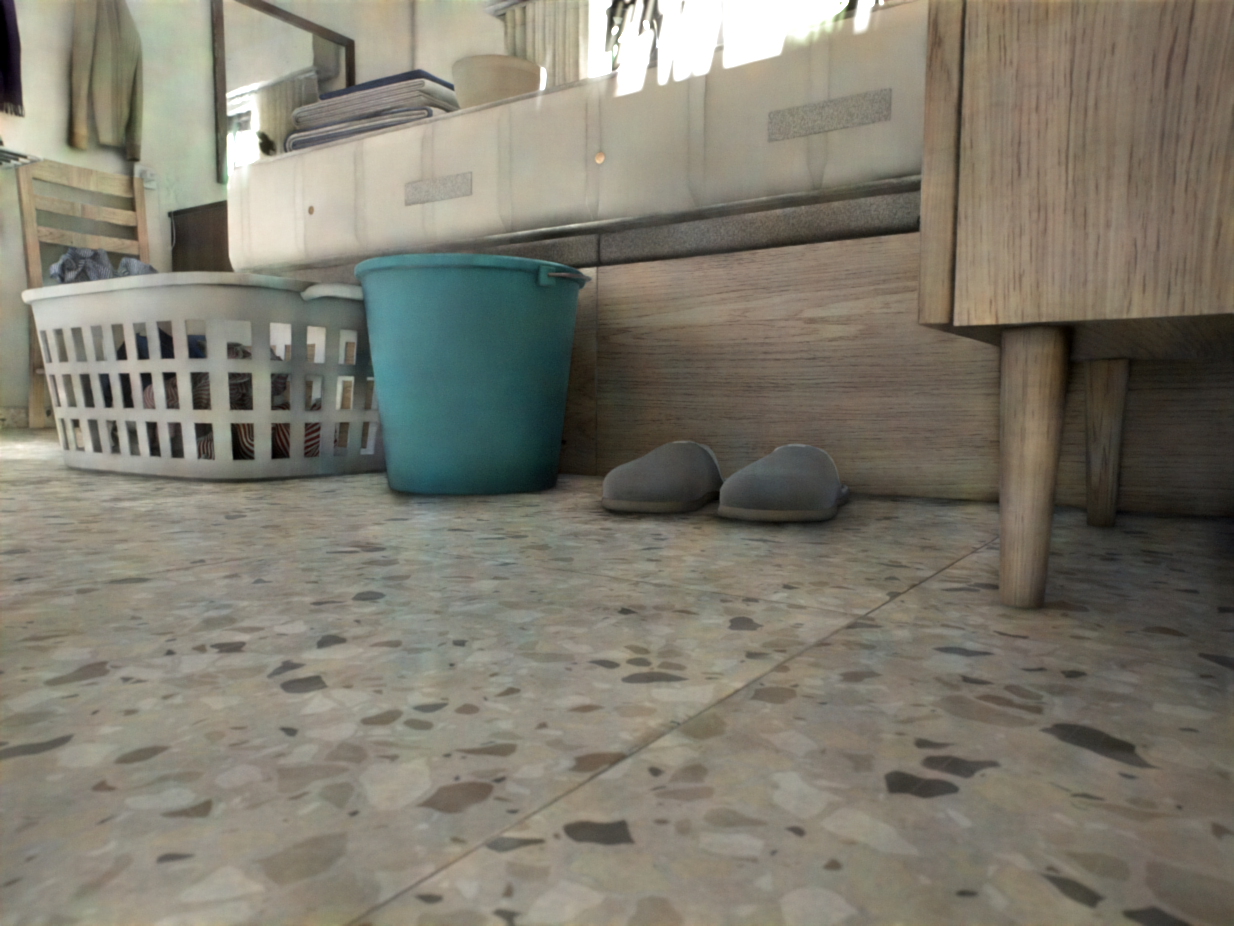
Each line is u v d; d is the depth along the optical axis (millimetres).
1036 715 307
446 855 210
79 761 265
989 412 940
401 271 976
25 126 3156
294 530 733
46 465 1423
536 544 664
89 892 196
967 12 456
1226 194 400
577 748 274
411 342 987
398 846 214
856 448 1024
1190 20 406
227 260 3358
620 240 1197
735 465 1115
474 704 314
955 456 962
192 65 3629
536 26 3950
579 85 1248
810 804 238
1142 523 815
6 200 3114
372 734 286
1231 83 398
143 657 370
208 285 1096
